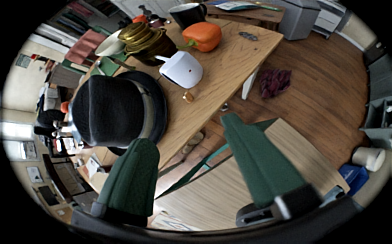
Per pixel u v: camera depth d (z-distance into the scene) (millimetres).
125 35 144
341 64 686
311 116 777
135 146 75
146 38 176
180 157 986
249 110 911
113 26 1156
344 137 644
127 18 958
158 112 242
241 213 190
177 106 236
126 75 275
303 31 666
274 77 814
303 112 801
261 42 213
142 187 55
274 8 272
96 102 141
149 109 225
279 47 900
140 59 227
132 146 76
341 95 695
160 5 914
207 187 251
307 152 209
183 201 258
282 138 231
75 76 1164
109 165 253
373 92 409
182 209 254
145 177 63
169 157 227
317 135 741
